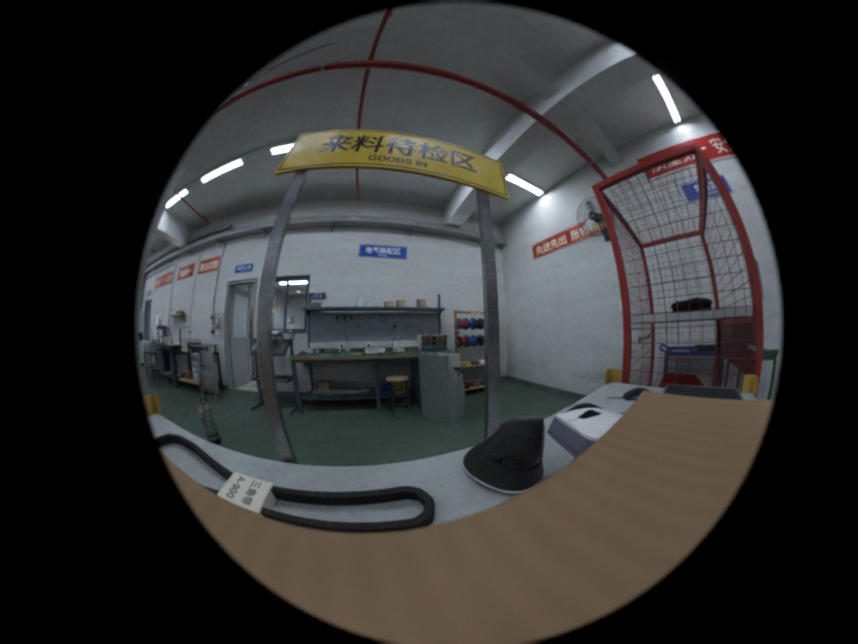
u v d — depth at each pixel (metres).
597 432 0.098
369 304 2.702
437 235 3.422
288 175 1.457
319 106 0.611
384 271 2.993
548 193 2.603
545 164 1.993
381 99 0.860
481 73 0.623
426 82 0.735
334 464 1.021
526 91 0.790
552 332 2.859
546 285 2.948
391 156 0.191
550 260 2.818
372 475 0.153
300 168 0.133
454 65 0.520
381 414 2.171
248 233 1.660
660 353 1.248
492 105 1.082
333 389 2.461
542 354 3.057
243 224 1.608
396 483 0.147
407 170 0.203
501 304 3.975
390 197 2.865
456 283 3.551
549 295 2.899
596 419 0.112
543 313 3.039
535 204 2.944
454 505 0.121
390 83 0.660
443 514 0.109
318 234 2.462
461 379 2.181
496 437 0.162
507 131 1.379
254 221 1.753
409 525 0.084
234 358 1.775
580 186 1.981
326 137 0.141
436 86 0.806
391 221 2.826
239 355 1.964
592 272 2.119
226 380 1.475
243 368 2.058
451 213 3.008
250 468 0.075
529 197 2.927
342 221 2.479
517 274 3.626
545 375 2.970
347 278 2.722
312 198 2.258
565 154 1.674
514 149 1.452
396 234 3.085
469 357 3.604
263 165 0.949
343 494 0.101
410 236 3.196
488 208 0.264
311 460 0.967
